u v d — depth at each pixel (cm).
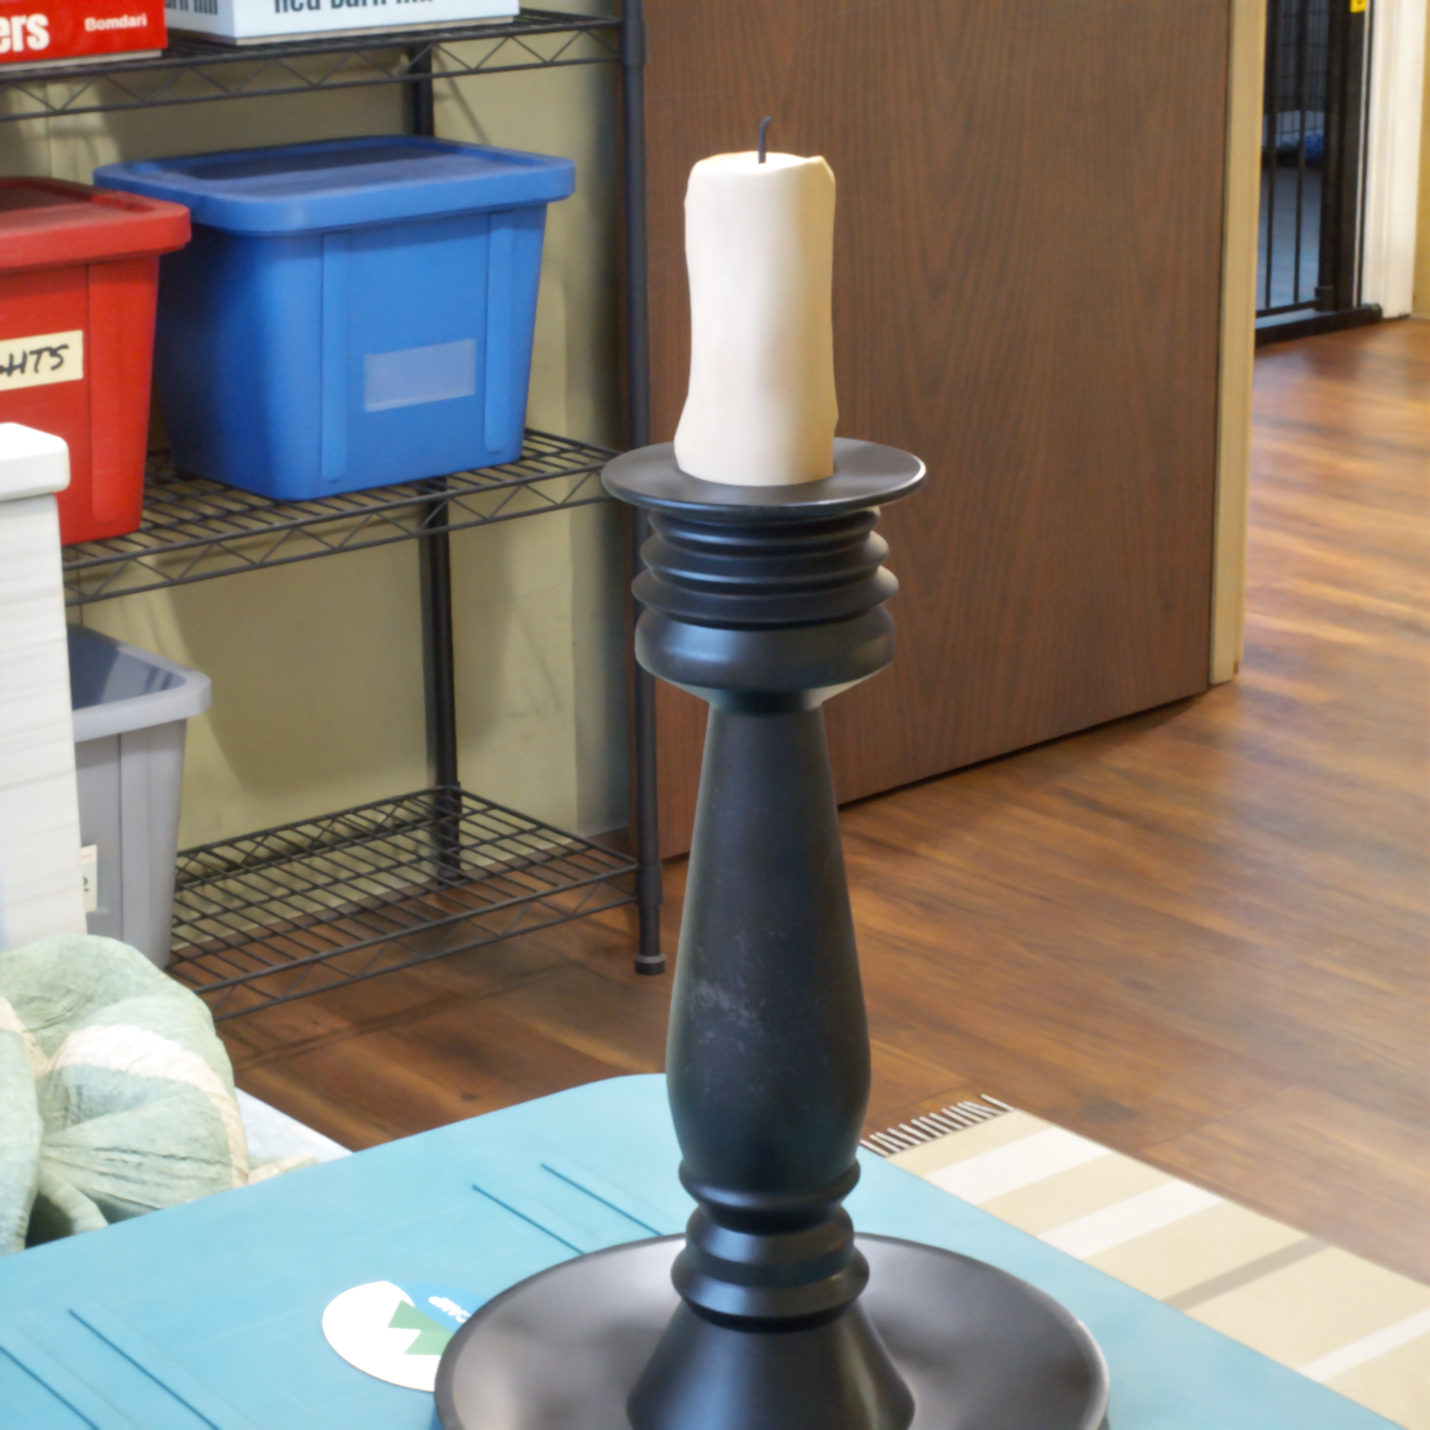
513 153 285.1
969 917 313.1
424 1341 87.2
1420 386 539.6
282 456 271.8
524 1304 87.1
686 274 312.1
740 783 77.4
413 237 271.9
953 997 294.3
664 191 308.2
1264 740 363.4
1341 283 582.4
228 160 286.3
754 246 73.7
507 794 328.1
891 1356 85.8
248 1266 91.5
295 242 264.9
